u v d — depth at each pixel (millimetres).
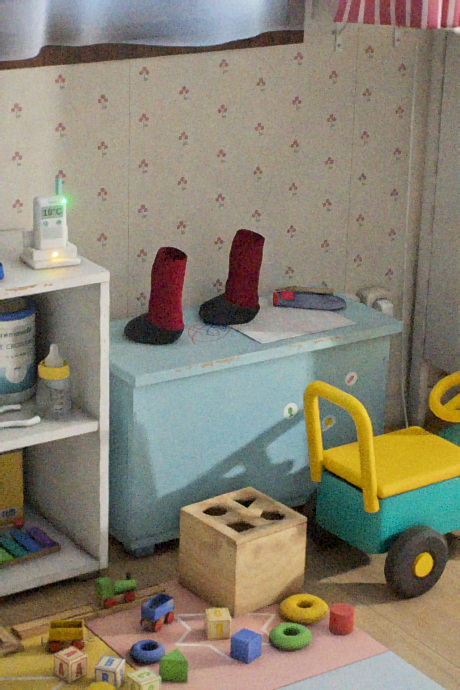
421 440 3162
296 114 3394
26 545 3063
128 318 3262
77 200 3171
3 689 2700
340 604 2910
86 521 3074
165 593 2990
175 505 3142
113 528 3161
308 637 2847
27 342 3007
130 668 2771
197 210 3330
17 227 3117
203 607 2969
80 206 3179
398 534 3025
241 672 2769
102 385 2945
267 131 3367
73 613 2911
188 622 2918
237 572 2905
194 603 2981
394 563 2982
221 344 3141
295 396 3226
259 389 3171
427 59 3541
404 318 3725
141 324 3131
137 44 3133
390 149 3558
